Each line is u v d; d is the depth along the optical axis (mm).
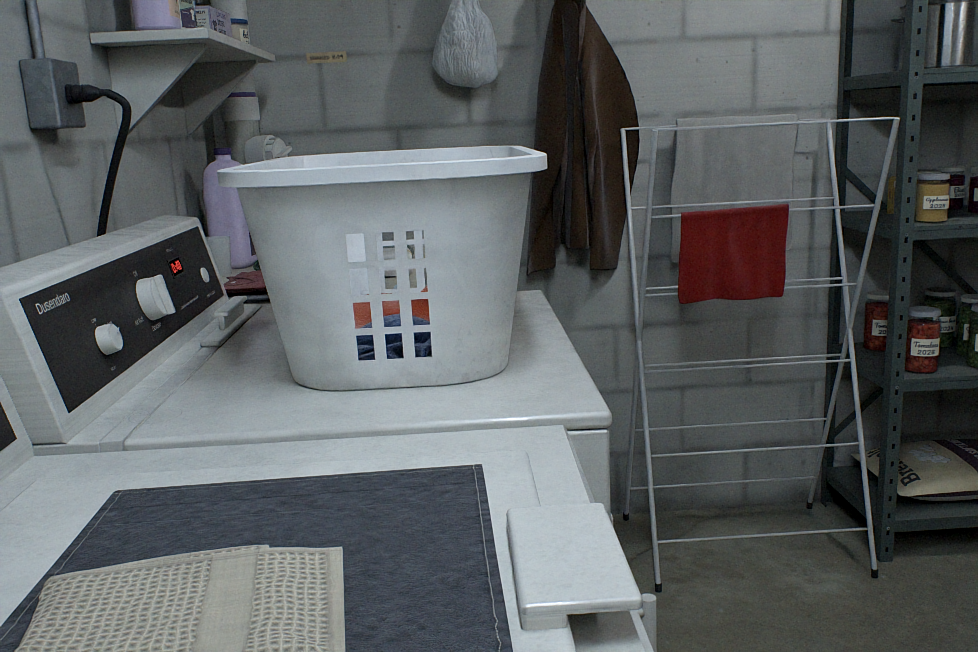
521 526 624
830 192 2610
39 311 959
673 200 2515
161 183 2013
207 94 2212
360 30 2449
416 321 1231
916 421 2788
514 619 537
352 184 985
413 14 2446
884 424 2371
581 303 2653
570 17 2359
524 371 1129
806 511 2773
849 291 2681
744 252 2246
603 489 979
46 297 983
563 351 1217
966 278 2688
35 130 1413
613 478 2787
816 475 2719
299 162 1458
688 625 2187
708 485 2807
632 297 2656
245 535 659
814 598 2280
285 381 1136
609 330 2676
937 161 2603
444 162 966
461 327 1056
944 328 2582
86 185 1598
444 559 608
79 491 766
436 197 996
